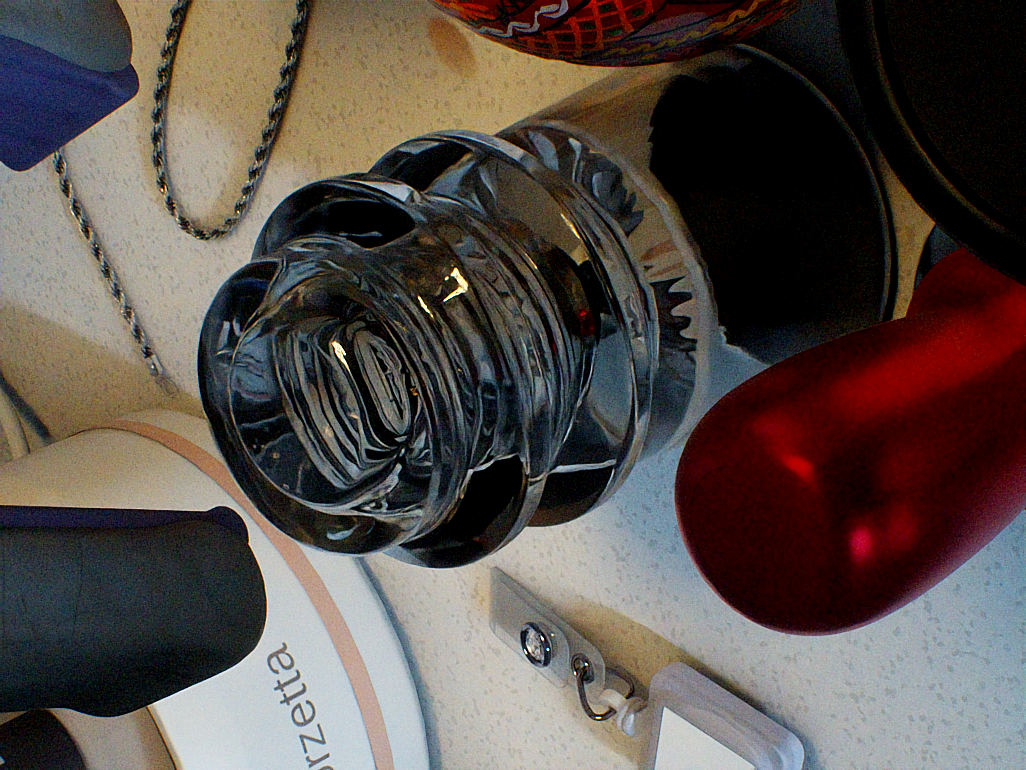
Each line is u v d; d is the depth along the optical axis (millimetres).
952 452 267
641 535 417
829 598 264
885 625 378
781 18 282
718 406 273
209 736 453
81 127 181
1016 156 195
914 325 283
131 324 521
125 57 178
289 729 464
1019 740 366
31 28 170
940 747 380
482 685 475
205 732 453
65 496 475
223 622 161
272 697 462
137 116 490
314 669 469
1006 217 197
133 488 479
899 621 376
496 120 403
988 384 276
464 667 477
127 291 522
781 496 262
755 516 266
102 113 179
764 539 266
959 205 198
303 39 436
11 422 565
